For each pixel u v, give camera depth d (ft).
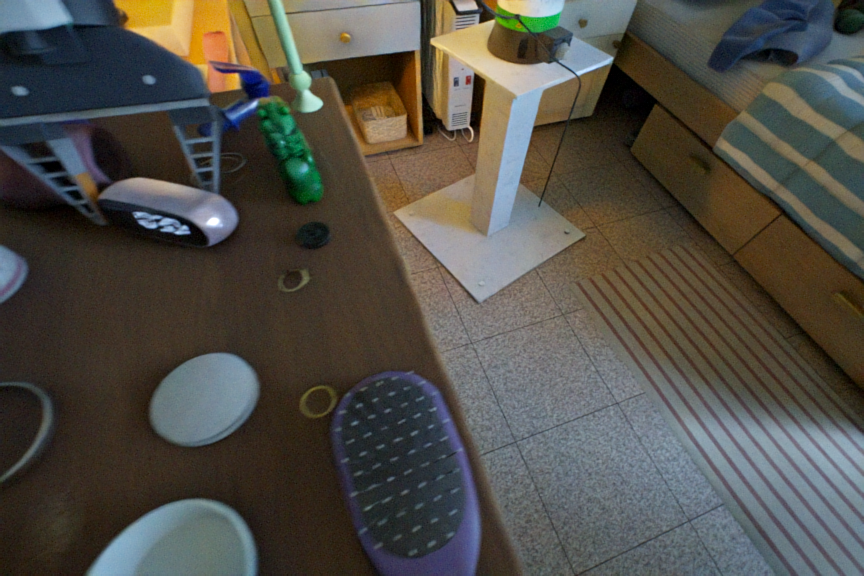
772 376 3.801
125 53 0.845
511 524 3.023
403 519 0.647
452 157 5.485
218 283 0.961
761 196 4.062
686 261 4.577
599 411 3.549
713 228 4.702
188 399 0.775
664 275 4.446
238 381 0.800
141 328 0.884
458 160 5.454
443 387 0.837
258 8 3.469
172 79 0.889
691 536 3.030
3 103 0.816
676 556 2.952
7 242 1.003
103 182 1.027
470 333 3.940
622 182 5.340
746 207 4.242
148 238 1.030
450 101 5.008
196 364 0.816
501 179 3.849
